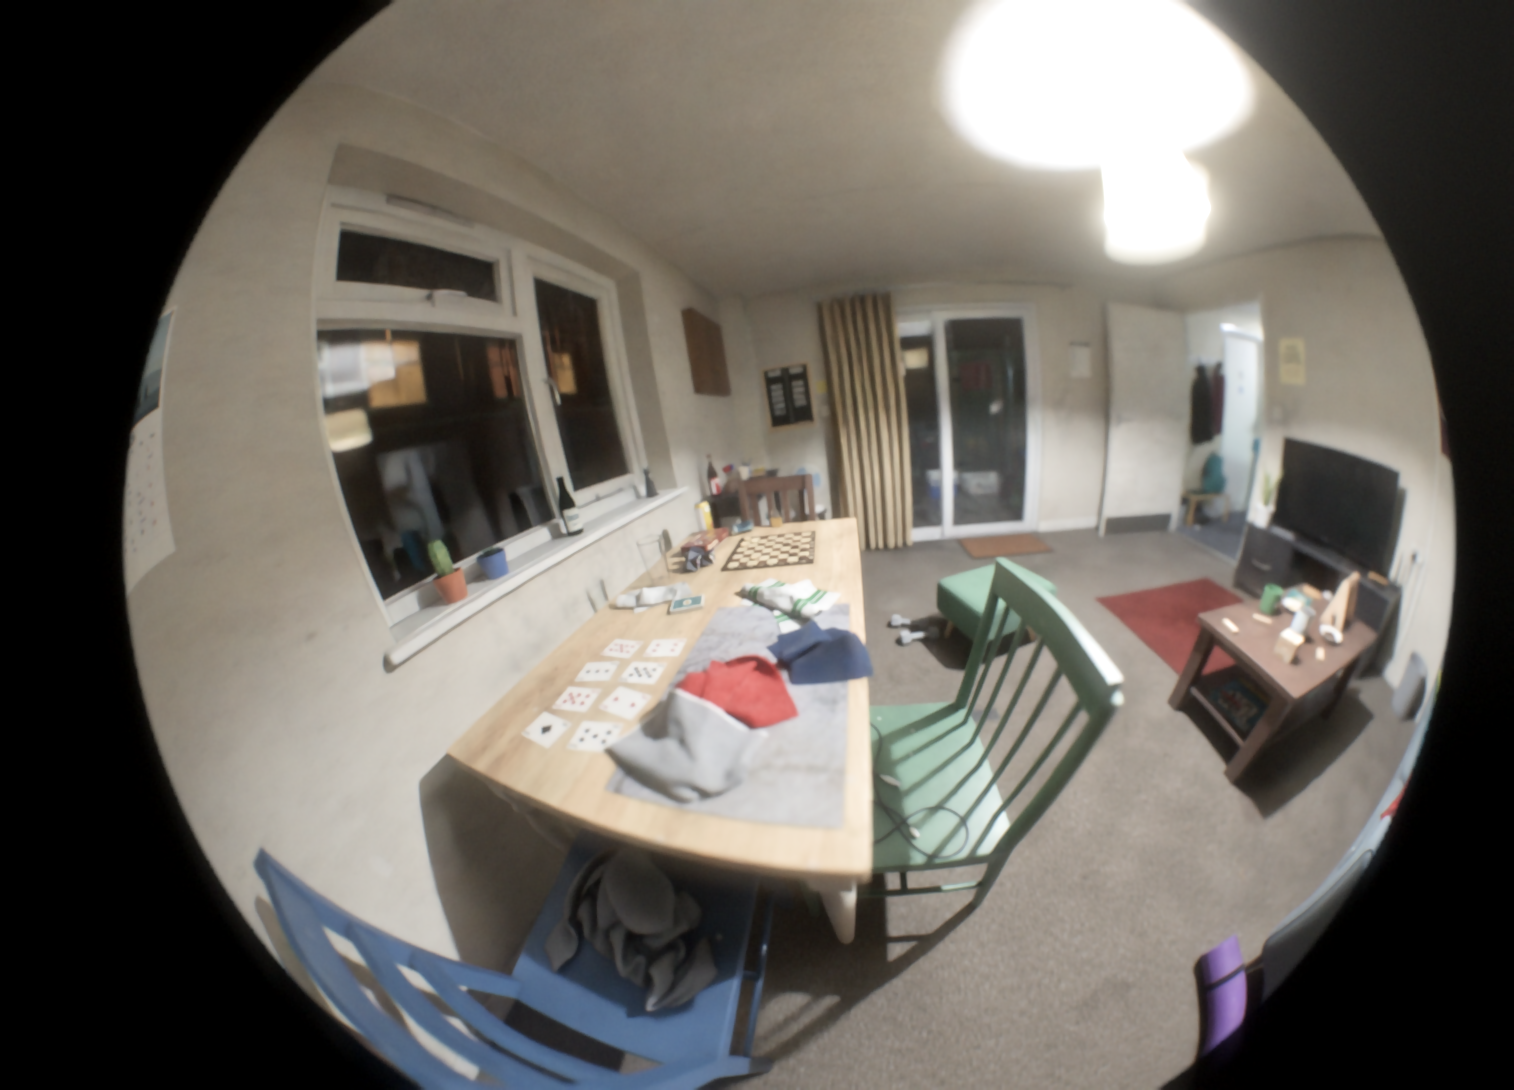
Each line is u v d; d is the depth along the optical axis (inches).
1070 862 22.89
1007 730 42.83
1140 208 22.30
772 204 50.85
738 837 12.57
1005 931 18.90
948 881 25.84
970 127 28.75
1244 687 25.89
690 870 18.96
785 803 14.04
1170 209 19.13
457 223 22.58
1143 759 29.96
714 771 15.64
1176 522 88.97
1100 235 51.80
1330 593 24.68
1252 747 17.85
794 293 96.64
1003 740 41.44
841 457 111.00
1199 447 84.47
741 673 22.02
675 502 67.48
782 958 20.88
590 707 21.46
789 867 11.11
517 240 32.04
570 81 15.58
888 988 16.68
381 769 13.64
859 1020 14.09
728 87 22.57
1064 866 22.78
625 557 50.61
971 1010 12.55
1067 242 59.42
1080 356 86.50
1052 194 41.36
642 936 13.13
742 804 14.18
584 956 11.85
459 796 19.39
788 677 22.87
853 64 19.80
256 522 7.58
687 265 70.61
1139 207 22.31
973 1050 8.62
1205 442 83.05
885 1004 15.21
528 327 37.09
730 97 24.28
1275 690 16.90
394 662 16.50
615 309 56.10
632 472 64.54
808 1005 16.08
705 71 19.50
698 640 28.56
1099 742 35.42
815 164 39.94
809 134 32.73
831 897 14.03
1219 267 41.31
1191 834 17.78
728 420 101.20
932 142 33.46
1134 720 36.00
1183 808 21.14
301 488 11.02
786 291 96.75
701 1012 9.45
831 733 17.81
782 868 11.22
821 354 102.51
